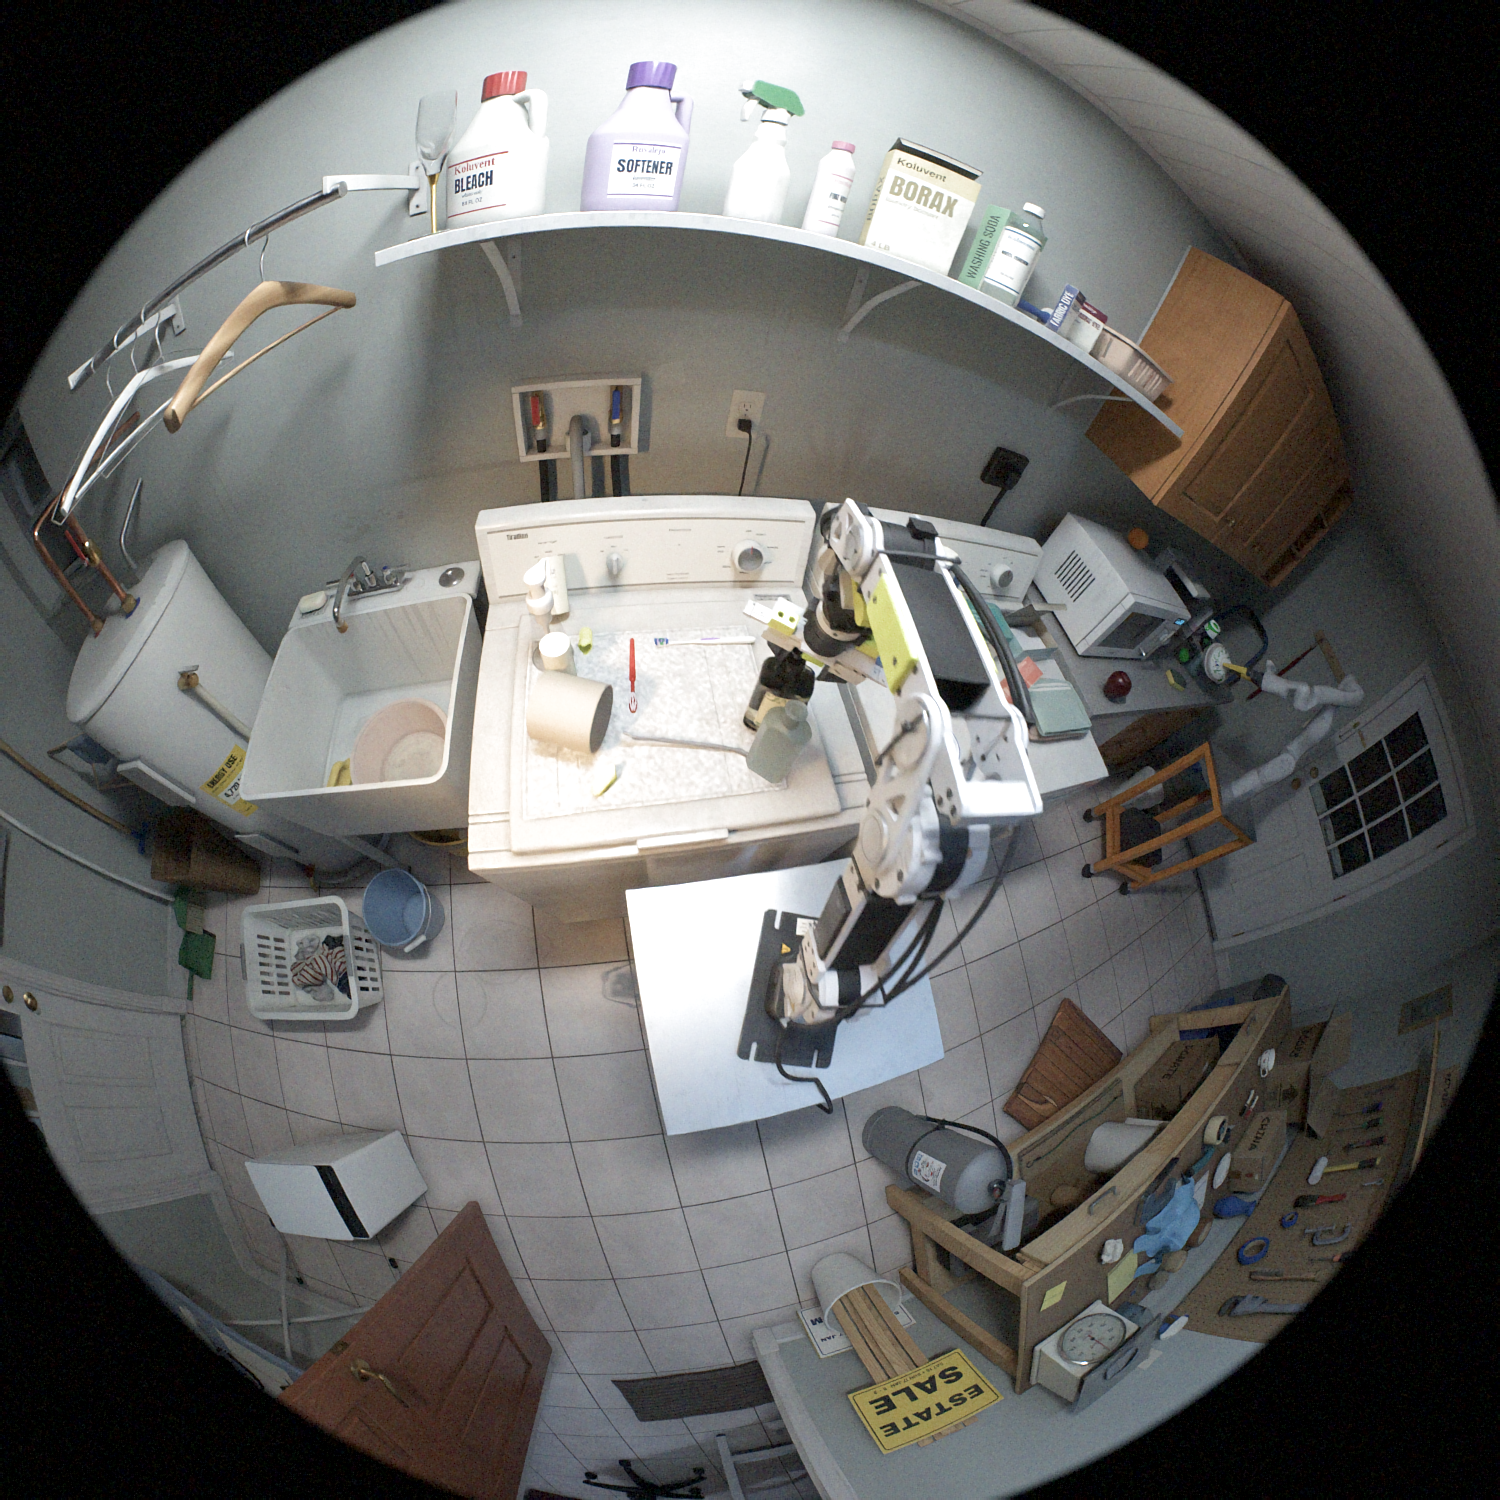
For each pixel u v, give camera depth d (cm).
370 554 84.8
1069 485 102.2
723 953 57.8
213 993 88.0
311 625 81.6
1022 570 108.0
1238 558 87.0
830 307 59.4
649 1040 50.9
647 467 88.4
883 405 80.9
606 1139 110.8
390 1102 97.9
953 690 31.7
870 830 31.2
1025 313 56.0
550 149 23.0
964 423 85.1
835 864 66.0
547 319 53.2
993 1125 125.1
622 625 84.5
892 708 89.2
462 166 16.6
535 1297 70.1
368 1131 89.1
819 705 86.3
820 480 99.0
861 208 39.7
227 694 62.6
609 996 134.2
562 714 62.5
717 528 85.8
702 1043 51.8
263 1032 91.3
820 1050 52.5
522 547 78.3
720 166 31.9
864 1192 110.3
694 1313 77.1
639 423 78.2
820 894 63.6
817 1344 61.1
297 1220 36.8
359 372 46.9
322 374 42.8
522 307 49.4
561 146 23.0
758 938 59.4
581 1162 104.9
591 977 136.0
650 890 60.1
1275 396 30.9
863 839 32.2
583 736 63.5
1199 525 75.1
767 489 99.6
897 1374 35.5
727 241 45.9
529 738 70.7
